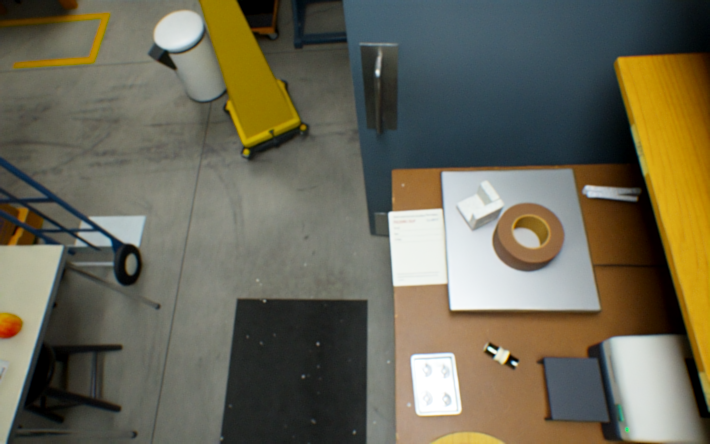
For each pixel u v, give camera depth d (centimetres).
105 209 243.1
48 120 274.5
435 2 94.7
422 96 122.2
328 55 267.4
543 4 91.3
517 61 106.0
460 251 109.2
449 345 107.7
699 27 91.0
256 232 226.4
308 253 218.4
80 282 227.3
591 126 123.0
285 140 240.4
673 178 75.9
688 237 71.6
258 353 201.8
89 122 269.7
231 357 202.7
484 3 93.2
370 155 153.0
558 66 105.5
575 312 107.1
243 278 217.4
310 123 249.1
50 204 249.0
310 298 209.4
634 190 115.0
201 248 226.5
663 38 94.5
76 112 274.3
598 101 113.9
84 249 229.3
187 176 245.0
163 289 220.1
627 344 90.2
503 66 108.1
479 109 123.5
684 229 72.2
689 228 72.2
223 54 188.0
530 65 106.5
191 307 214.7
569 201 110.9
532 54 103.4
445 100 122.3
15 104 283.5
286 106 224.0
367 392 190.0
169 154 252.5
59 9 315.7
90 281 226.8
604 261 111.1
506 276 105.4
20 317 141.5
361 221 221.8
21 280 146.8
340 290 209.1
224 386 198.1
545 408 99.8
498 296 103.8
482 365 105.0
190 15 232.8
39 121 275.1
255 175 239.9
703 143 77.7
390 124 135.4
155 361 206.3
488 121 127.6
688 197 74.2
